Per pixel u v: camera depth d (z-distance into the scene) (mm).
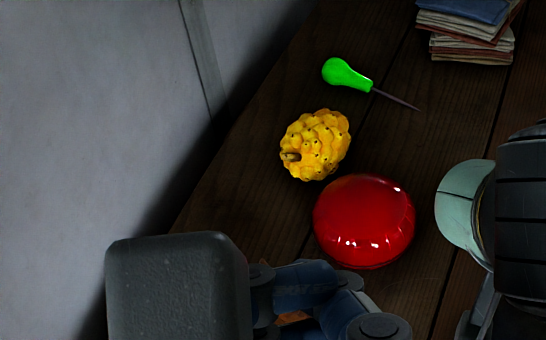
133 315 79
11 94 466
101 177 626
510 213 191
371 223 607
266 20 875
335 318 206
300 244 659
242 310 88
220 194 700
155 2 611
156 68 657
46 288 590
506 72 781
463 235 318
